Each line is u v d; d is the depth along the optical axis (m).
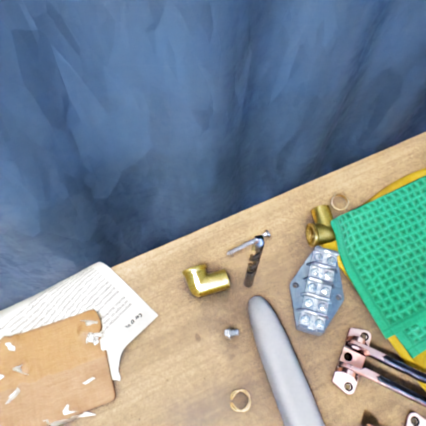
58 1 0.416
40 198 0.595
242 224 0.479
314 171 1.026
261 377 0.411
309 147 0.855
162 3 0.427
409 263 0.446
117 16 0.444
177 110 0.584
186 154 0.688
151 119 0.606
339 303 0.433
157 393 0.406
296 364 0.397
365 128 0.959
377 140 1.000
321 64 0.641
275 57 0.627
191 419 0.396
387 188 0.493
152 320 0.433
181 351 0.422
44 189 0.588
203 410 0.399
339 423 0.393
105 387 0.404
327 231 0.447
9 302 0.986
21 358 0.415
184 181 0.773
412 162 0.510
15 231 0.635
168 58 0.495
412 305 0.428
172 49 0.483
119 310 0.439
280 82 0.680
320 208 0.461
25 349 0.420
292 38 0.597
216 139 0.672
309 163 0.925
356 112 0.905
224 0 0.449
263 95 0.700
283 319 0.434
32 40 0.429
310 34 0.590
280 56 0.628
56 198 0.622
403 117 0.927
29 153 0.522
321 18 0.564
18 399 0.400
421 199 0.475
